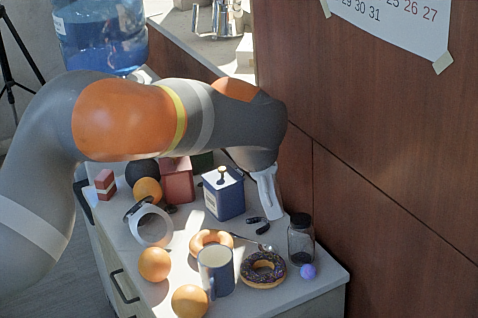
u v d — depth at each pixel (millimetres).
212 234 1485
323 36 1220
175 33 1945
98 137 860
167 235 1495
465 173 969
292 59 1361
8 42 3323
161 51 2166
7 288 830
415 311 1224
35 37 3385
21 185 828
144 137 879
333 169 1353
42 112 900
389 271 1271
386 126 1127
